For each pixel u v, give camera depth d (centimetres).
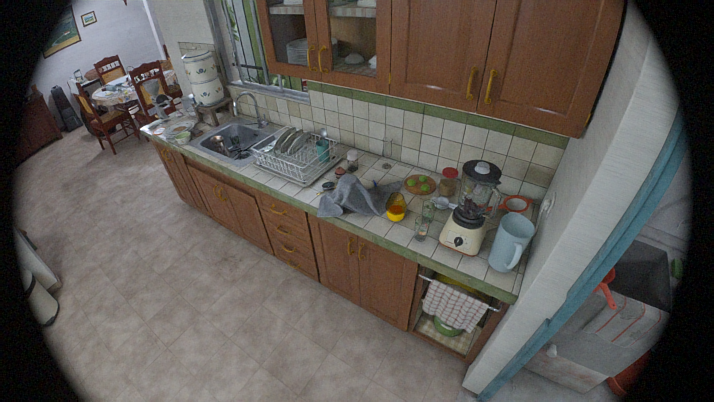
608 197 63.7
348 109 176.1
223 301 209.2
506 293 107.3
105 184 330.5
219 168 184.2
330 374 169.2
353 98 169.4
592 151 72.5
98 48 479.0
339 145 194.5
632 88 51.2
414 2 93.6
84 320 194.9
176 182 259.8
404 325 170.2
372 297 173.6
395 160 178.4
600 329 111.9
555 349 132.1
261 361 176.0
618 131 55.5
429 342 169.8
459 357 161.0
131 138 419.4
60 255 244.9
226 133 225.2
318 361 175.4
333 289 196.7
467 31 90.1
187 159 218.6
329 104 182.2
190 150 199.6
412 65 106.8
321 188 160.5
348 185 131.2
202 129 223.3
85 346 179.0
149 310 203.5
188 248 249.2
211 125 227.0
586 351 124.4
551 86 84.7
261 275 225.7
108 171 352.5
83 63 465.9
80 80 457.5
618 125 55.6
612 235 65.9
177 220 276.9
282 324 194.7
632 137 54.3
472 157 148.8
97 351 177.2
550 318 94.7
